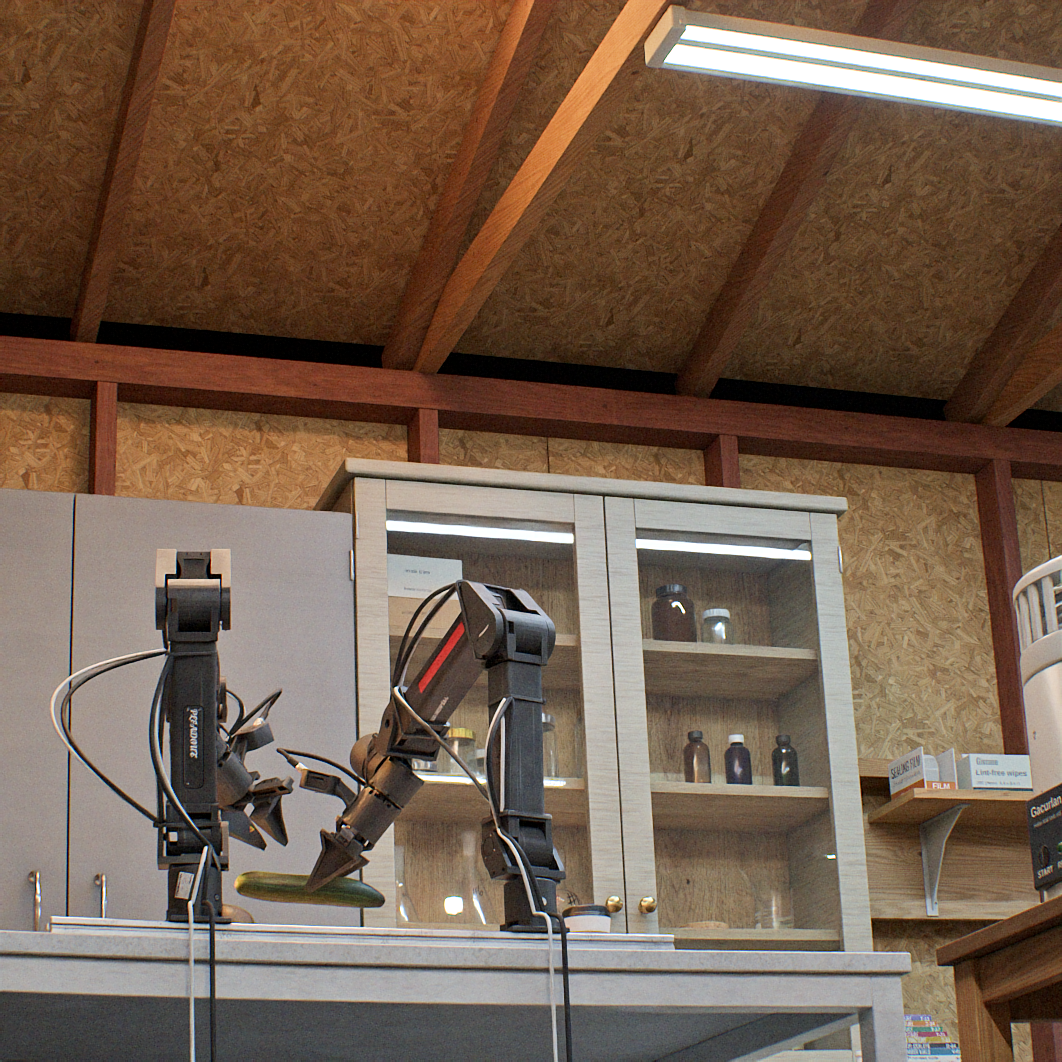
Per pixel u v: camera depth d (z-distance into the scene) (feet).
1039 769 7.576
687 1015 10.308
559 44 13.645
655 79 13.961
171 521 12.768
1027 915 7.074
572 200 14.706
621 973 9.191
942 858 14.949
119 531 12.659
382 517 13.719
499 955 9.025
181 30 13.194
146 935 8.661
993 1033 7.401
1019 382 16.062
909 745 15.710
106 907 11.814
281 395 14.886
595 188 14.645
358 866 10.347
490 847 9.329
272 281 14.956
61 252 14.498
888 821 15.069
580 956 9.127
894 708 15.772
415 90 13.798
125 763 12.234
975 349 16.366
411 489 13.835
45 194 14.082
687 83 14.018
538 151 13.112
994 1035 7.400
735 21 11.462
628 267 15.266
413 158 14.244
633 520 14.203
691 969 9.254
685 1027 10.629
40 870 11.906
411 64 13.630
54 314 14.937
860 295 15.761
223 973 8.697
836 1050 13.430
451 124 14.056
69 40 13.139
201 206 14.340
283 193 14.342
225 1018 9.924
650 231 15.018
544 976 9.088
